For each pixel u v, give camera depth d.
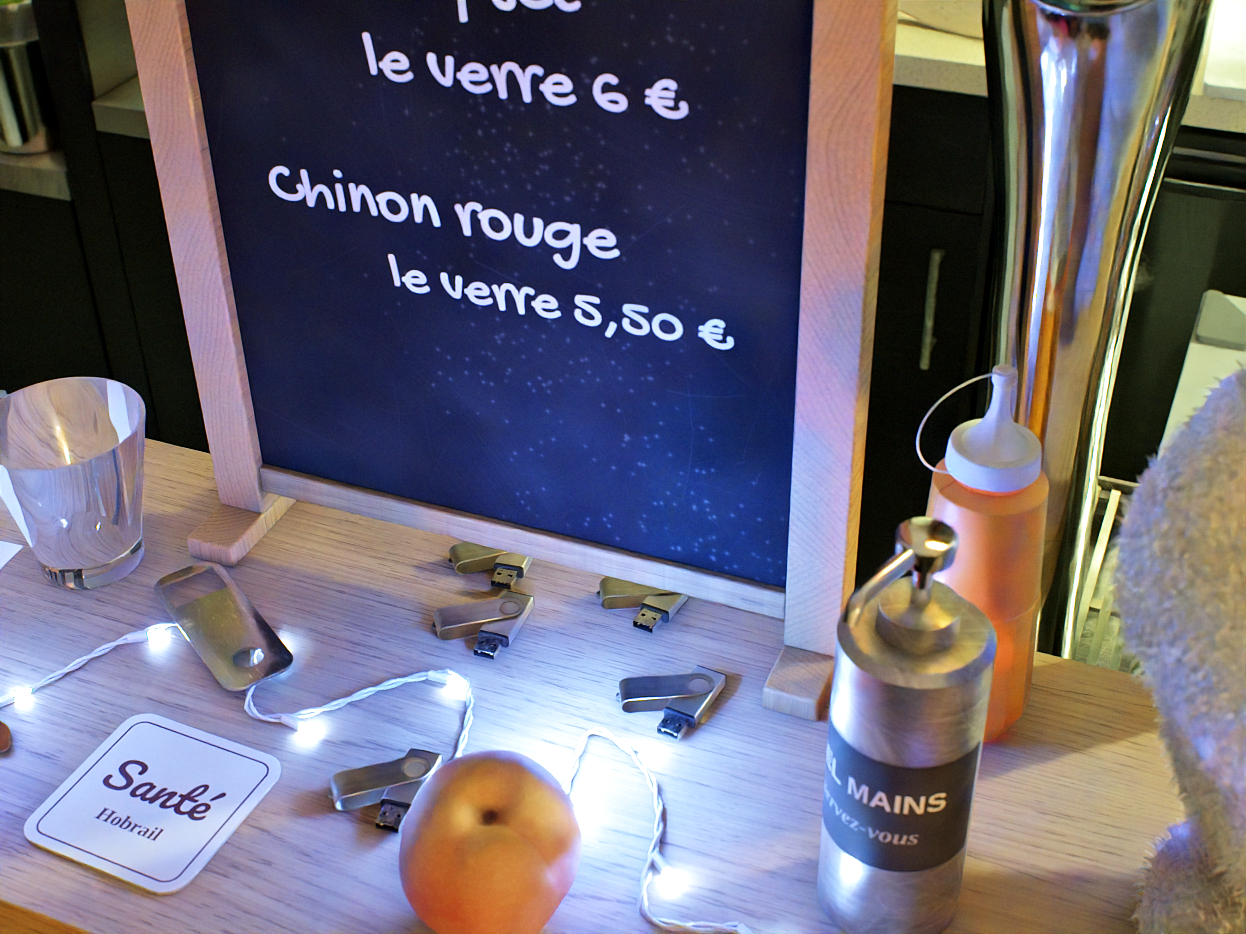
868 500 2.340
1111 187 0.718
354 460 0.903
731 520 0.823
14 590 0.914
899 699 0.622
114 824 0.767
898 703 0.623
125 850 0.754
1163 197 1.933
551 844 0.677
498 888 0.663
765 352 0.762
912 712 0.624
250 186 0.826
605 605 0.893
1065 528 0.857
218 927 0.719
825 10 0.653
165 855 0.751
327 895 0.733
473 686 0.844
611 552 0.861
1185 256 1.961
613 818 0.769
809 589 0.818
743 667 0.852
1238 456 0.544
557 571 0.920
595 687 0.842
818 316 0.731
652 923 0.718
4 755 0.808
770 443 0.789
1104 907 0.719
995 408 0.719
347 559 0.932
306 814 0.773
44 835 0.762
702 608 0.892
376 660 0.862
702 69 0.696
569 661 0.859
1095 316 0.771
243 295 0.868
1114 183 0.716
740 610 0.890
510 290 0.799
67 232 2.073
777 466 0.794
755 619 0.883
